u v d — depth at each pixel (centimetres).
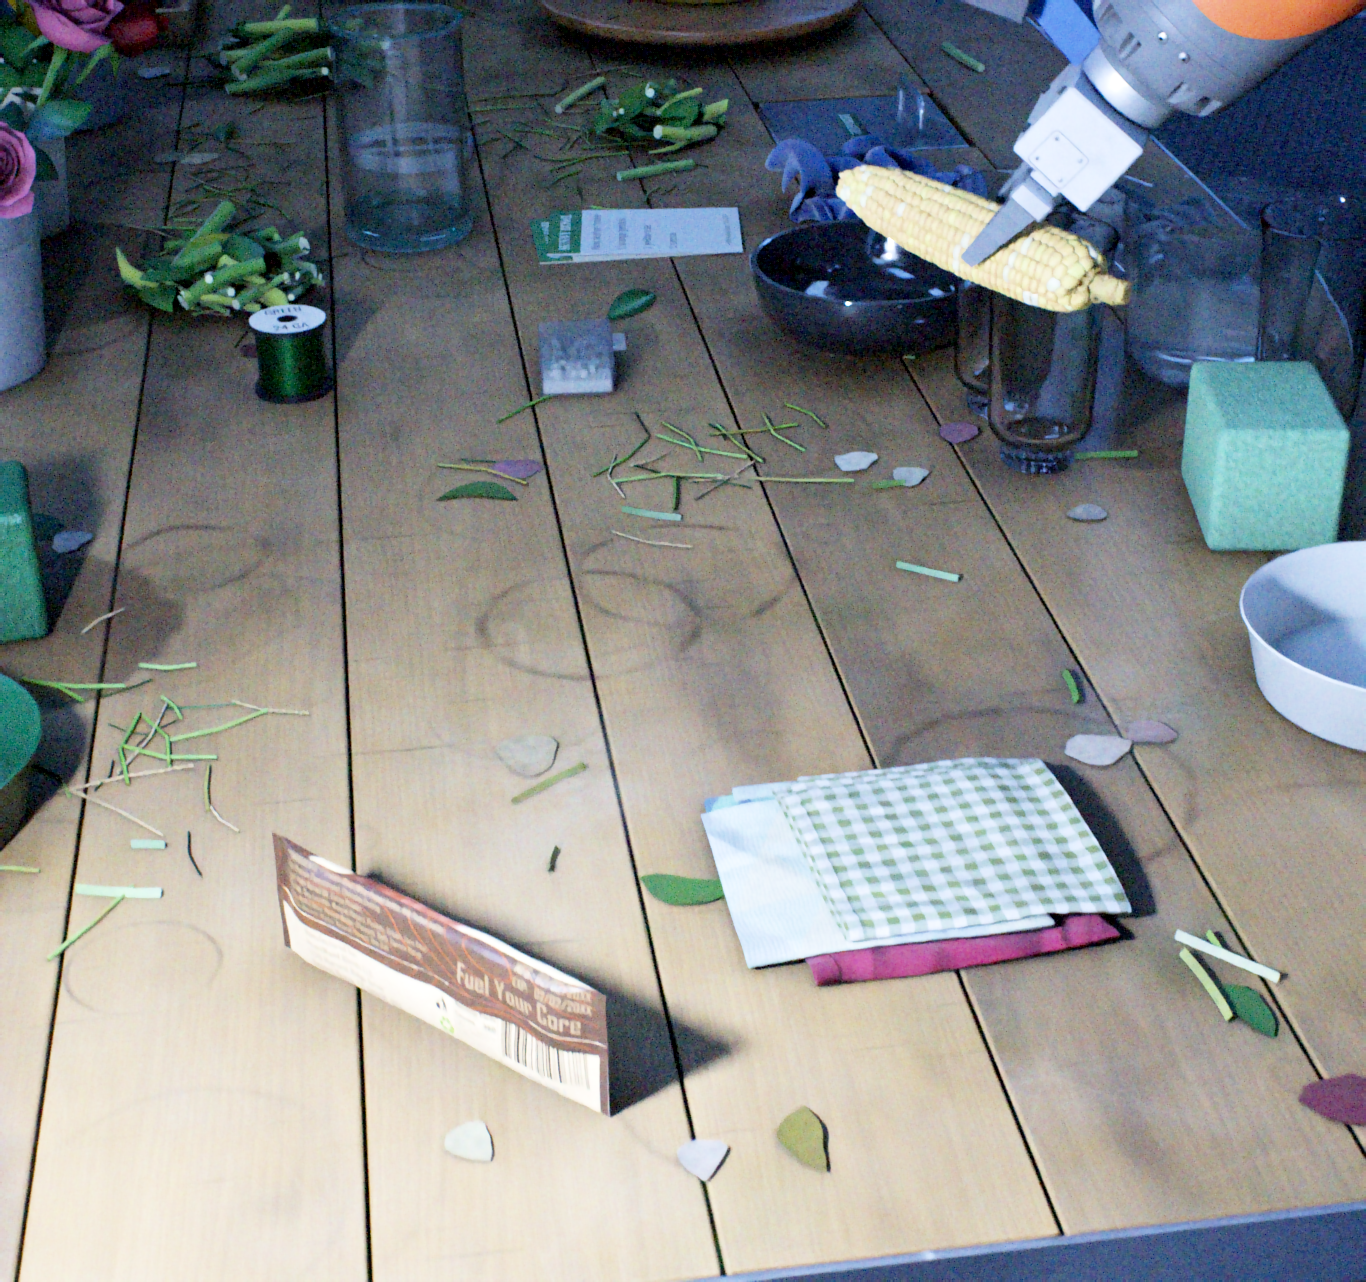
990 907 104.8
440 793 116.2
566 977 93.6
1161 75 122.6
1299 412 136.4
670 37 226.3
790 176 188.0
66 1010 101.5
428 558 138.2
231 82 223.9
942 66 227.4
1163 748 119.3
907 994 102.0
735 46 233.4
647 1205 90.8
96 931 106.4
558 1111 95.6
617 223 188.0
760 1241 89.0
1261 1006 100.9
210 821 114.2
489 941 95.6
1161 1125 94.6
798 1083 97.0
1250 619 122.5
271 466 149.4
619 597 133.8
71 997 102.3
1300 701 119.4
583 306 173.1
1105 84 125.9
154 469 149.1
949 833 110.2
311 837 112.9
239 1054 98.8
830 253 171.4
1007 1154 93.1
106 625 131.5
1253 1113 95.1
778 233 168.8
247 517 143.0
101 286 177.4
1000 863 107.9
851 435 152.9
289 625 131.2
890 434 152.9
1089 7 126.9
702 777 117.3
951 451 150.6
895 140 207.5
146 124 212.9
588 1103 95.4
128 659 128.0
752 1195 91.2
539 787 116.2
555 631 130.4
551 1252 88.6
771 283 160.4
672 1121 95.0
